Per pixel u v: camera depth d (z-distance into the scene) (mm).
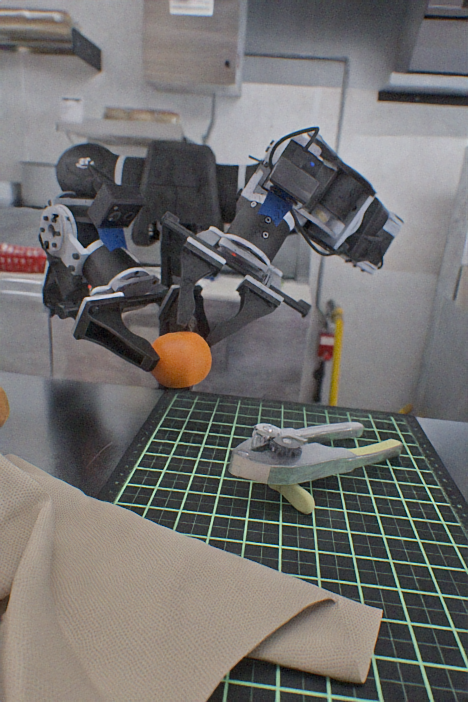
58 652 224
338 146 1880
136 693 226
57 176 762
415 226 1962
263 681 238
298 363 1355
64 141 2012
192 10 1641
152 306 1328
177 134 1706
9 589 260
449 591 303
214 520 353
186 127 1944
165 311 521
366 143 1890
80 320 437
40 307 1389
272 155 451
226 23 1642
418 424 538
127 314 1365
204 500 375
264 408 549
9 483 287
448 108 1823
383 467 443
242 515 361
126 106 1945
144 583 272
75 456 427
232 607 253
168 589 266
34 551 251
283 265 1603
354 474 428
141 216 768
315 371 2191
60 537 319
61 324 1398
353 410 562
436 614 285
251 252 506
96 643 248
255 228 463
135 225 774
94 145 776
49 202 515
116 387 582
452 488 418
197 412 526
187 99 1912
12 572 264
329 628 261
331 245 586
